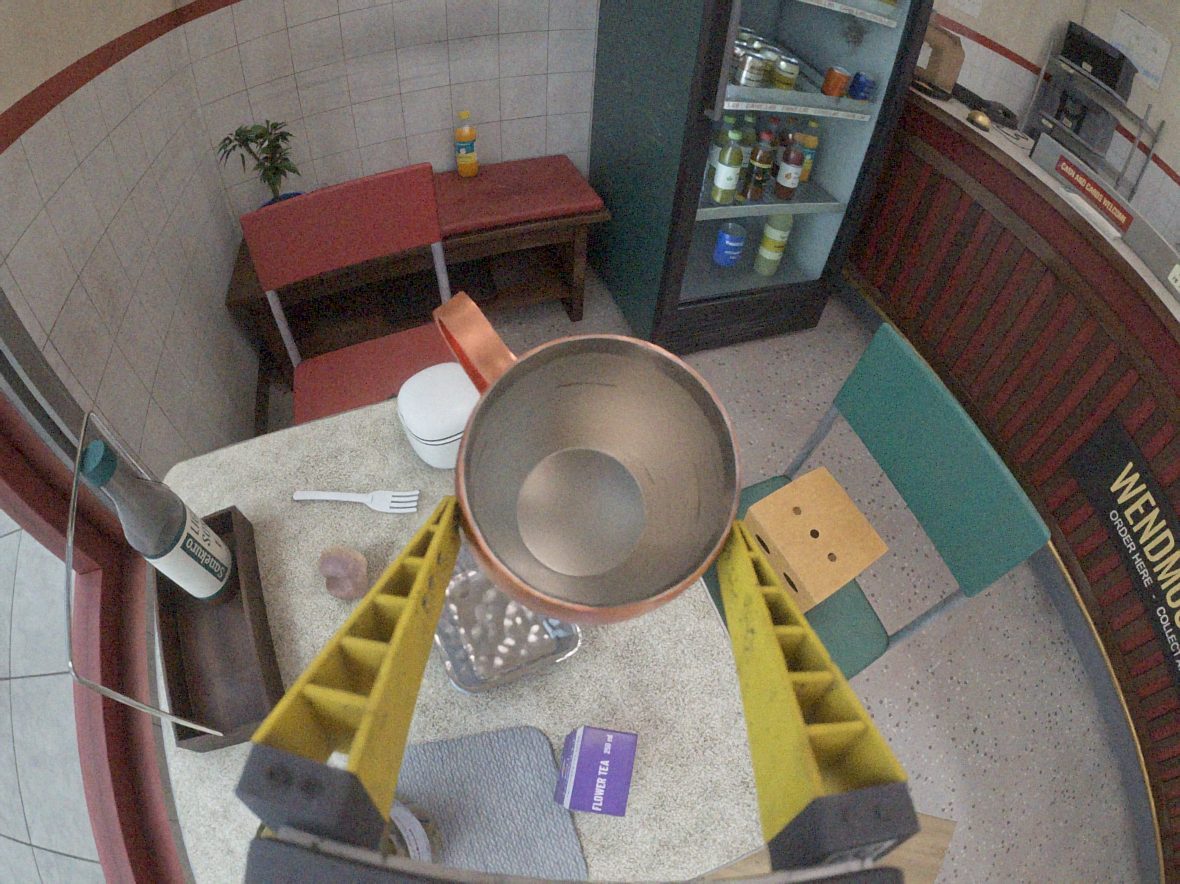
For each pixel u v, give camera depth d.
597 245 1.872
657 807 0.394
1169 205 1.456
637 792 0.402
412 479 0.575
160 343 0.852
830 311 1.973
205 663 0.418
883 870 0.061
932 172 1.342
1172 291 0.747
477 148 1.551
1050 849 0.770
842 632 0.752
